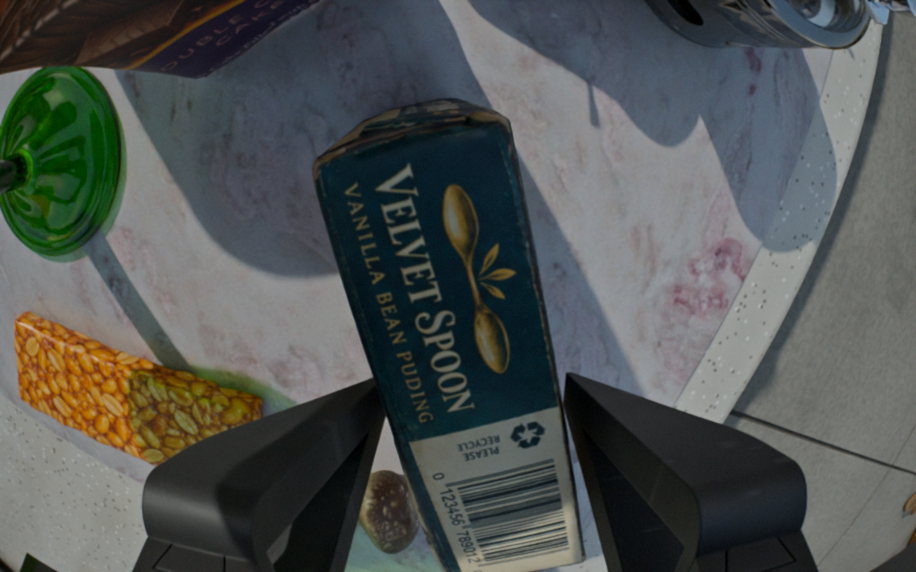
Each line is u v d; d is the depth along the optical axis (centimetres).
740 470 7.1
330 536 10.3
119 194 17.3
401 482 20.1
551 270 19.7
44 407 17.9
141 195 17.4
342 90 17.2
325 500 11.1
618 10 17.1
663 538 9.9
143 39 7.9
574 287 20.0
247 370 19.8
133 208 17.5
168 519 6.6
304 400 20.3
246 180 17.7
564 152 18.5
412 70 17.2
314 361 19.9
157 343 19.1
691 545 6.6
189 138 17.0
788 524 6.4
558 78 17.7
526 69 17.5
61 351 17.3
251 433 9.3
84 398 17.9
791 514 6.4
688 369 21.6
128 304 18.5
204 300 18.8
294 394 20.2
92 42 6.4
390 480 19.6
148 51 8.5
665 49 17.6
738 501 6.5
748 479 6.8
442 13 16.7
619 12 17.1
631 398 11.4
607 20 17.2
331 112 17.4
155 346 19.1
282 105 17.1
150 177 17.3
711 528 6.4
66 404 18.0
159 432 18.6
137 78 16.1
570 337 20.6
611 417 10.5
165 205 17.6
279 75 16.8
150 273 18.3
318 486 9.3
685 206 19.5
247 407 18.9
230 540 6.6
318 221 18.4
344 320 19.5
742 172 19.3
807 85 18.4
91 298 18.3
